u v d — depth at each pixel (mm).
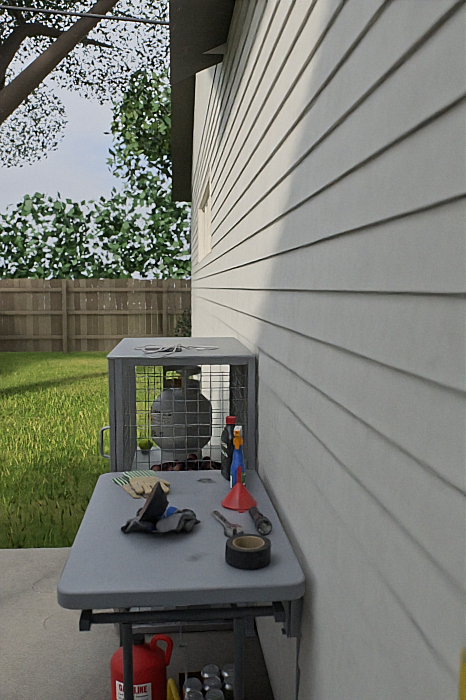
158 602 1460
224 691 2081
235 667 1527
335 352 1342
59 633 2604
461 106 745
